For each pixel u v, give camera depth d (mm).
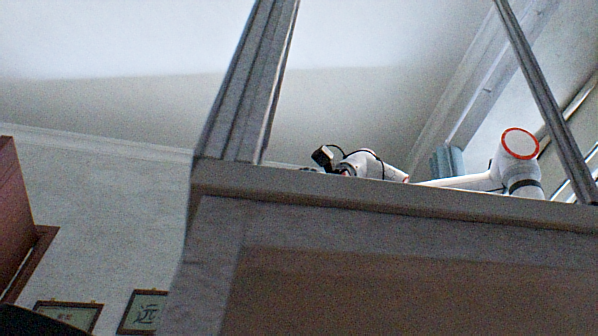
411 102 3085
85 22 2470
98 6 2419
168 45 2613
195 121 2995
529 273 359
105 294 2381
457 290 444
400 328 485
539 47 2266
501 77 2483
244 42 442
